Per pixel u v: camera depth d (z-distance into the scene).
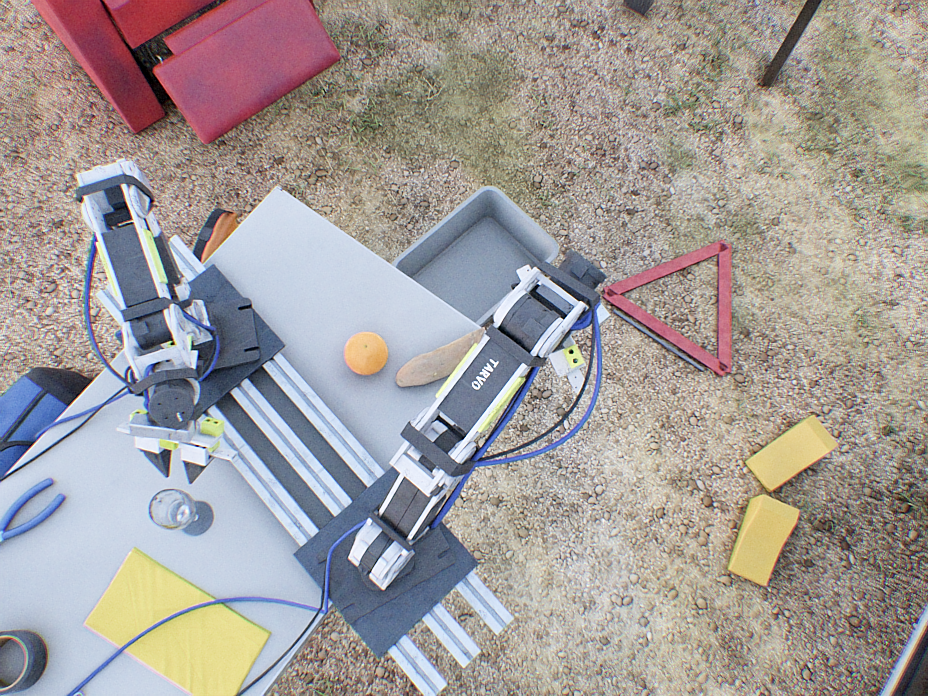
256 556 1.371
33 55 2.612
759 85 2.597
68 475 1.415
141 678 1.303
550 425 2.203
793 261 2.381
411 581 1.305
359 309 1.528
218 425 1.223
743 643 2.014
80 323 2.293
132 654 1.312
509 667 1.991
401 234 2.399
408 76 2.596
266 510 1.398
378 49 2.632
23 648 1.316
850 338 2.299
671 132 2.532
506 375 0.939
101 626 1.325
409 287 1.545
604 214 2.429
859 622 2.034
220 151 2.493
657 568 2.075
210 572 1.361
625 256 2.381
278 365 1.454
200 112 2.161
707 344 2.288
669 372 2.259
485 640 2.009
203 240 1.969
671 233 2.408
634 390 2.240
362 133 2.520
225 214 2.067
